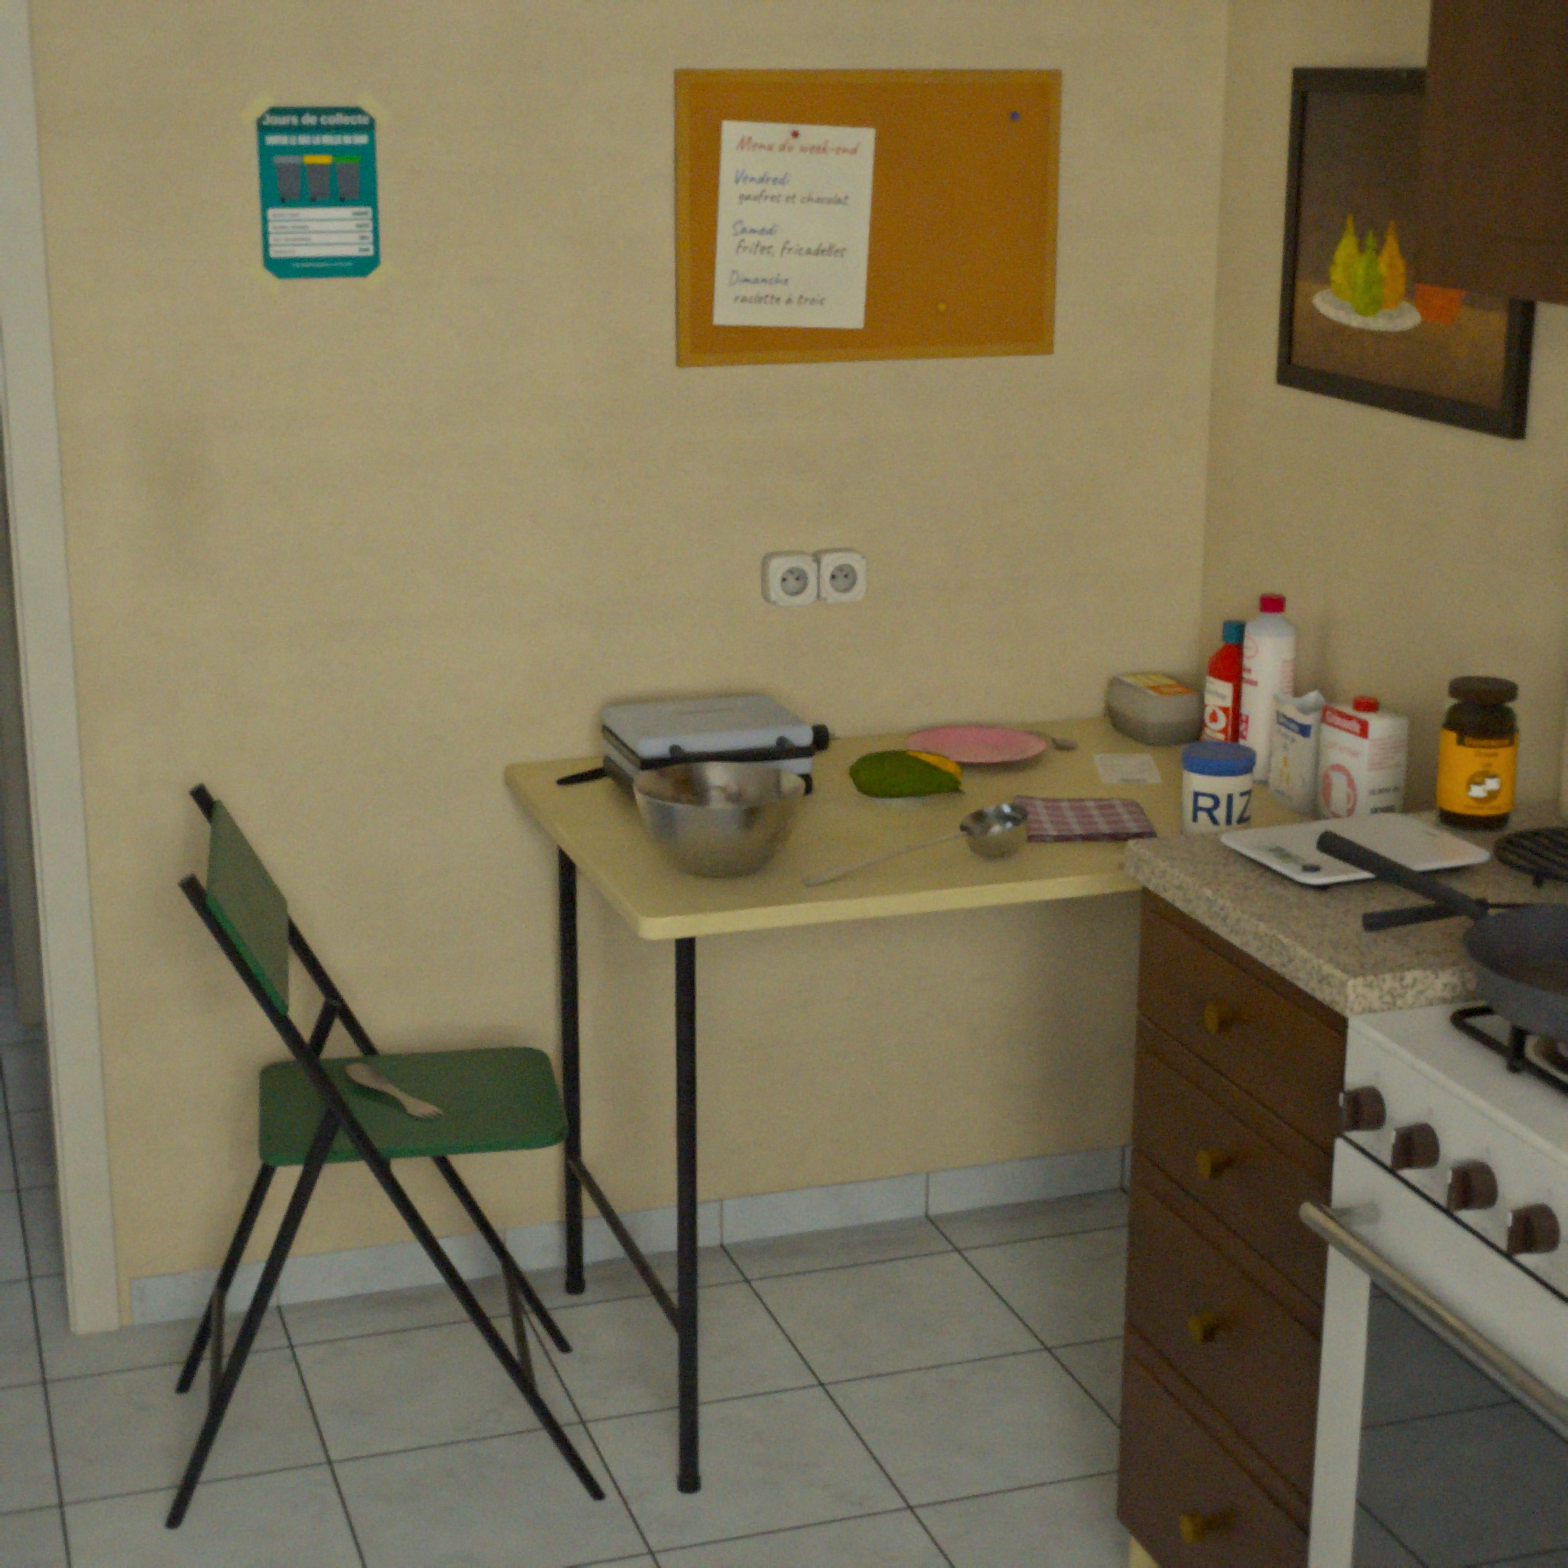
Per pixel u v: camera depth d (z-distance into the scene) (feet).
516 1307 10.997
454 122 10.988
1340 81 10.963
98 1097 11.524
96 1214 11.657
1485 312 10.135
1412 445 10.784
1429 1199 7.260
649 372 11.521
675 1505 10.424
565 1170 12.047
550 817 10.915
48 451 10.769
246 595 11.215
